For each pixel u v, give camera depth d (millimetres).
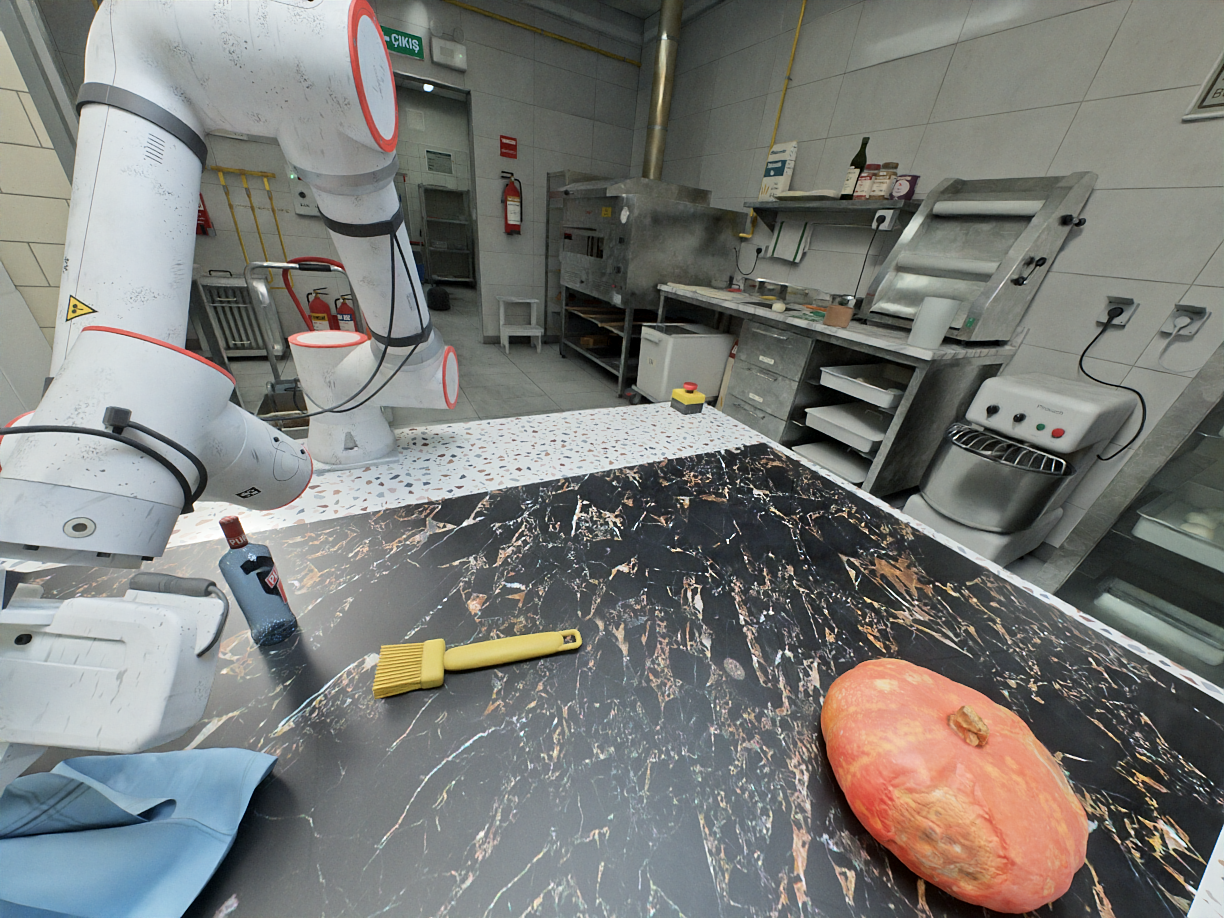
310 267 1838
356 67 383
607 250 3073
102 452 251
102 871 260
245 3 360
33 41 913
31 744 234
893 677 381
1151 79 1524
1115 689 510
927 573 670
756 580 617
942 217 2009
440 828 331
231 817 321
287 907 286
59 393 251
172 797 329
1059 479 1468
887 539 743
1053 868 283
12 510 230
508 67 3536
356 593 525
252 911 283
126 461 257
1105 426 1499
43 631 234
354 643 465
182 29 358
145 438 265
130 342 266
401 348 664
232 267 3325
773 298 2726
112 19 354
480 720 406
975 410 1653
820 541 718
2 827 237
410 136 7008
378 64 429
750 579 618
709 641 514
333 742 377
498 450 897
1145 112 1546
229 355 3271
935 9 2023
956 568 689
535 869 316
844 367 2175
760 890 318
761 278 3147
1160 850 366
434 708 412
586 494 776
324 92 391
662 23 2939
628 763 386
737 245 3232
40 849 244
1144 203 1580
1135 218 1603
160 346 274
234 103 396
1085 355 1771
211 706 394
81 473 244
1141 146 1566
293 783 348
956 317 1810
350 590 528
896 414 1781
